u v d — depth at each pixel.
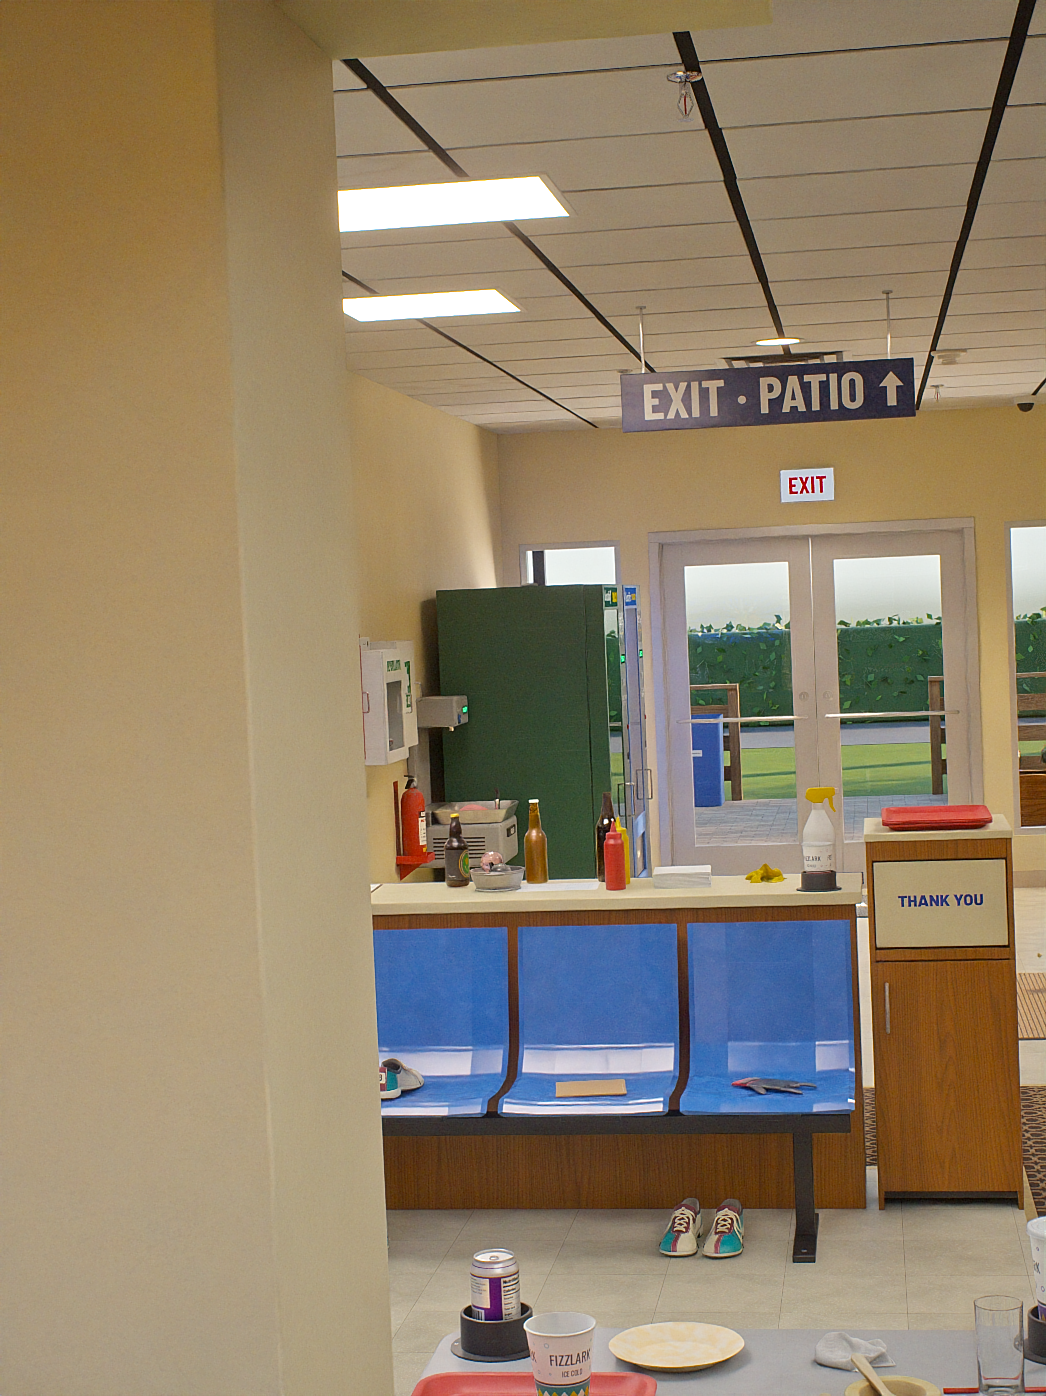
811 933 6.202
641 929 6.277
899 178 5.528
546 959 6.304
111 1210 1.729
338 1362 1.887
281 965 1.753
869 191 5.689
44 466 1.707
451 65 4.182
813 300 7.763
